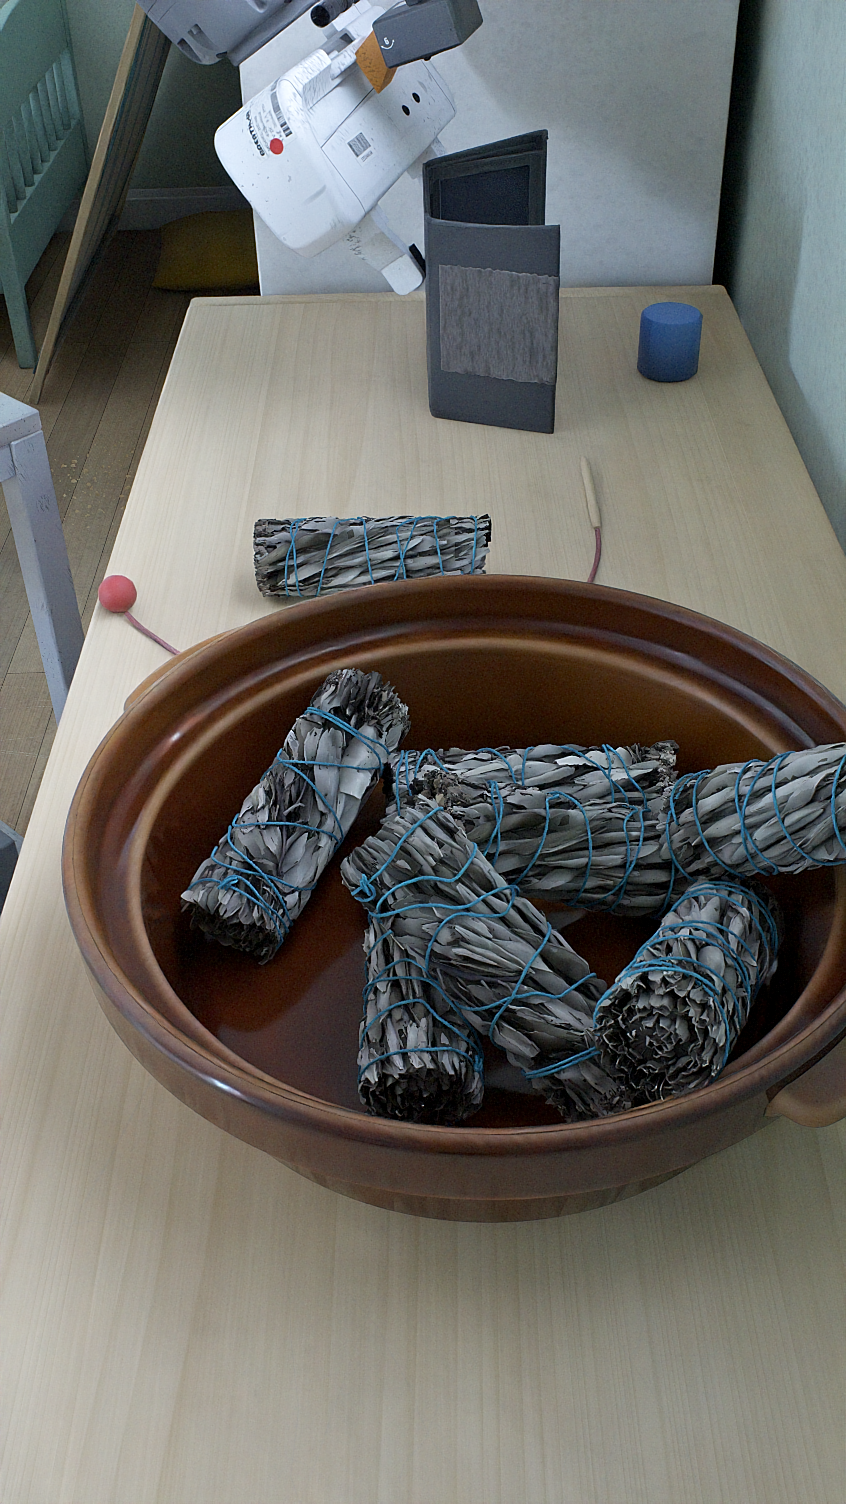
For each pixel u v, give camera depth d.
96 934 0.389
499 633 0.527
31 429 1.043
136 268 3.273
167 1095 0.431
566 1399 0.356
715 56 0.864
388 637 0.526
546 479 0.718
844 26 0.698
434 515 0.693
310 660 0.516
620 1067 0.372
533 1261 0.386
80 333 2.994
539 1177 0.341
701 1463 0.343
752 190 0.908
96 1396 0.359
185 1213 0.400
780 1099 0.354
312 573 0.621
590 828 0.441
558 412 0.775
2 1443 0.350
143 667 0.602
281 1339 0.370
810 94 0.764
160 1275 0.385
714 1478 0.340
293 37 0.856
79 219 2.511
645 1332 0.369
